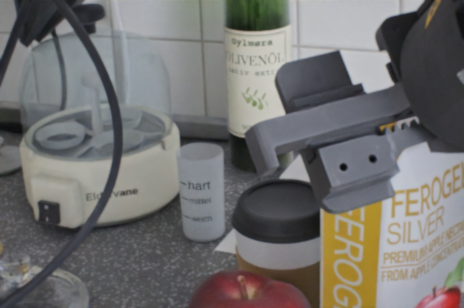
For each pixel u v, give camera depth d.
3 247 0.763
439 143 0.428
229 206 0.818
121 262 0.734
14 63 1.015
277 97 0.848
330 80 0.354
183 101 0.968
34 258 0.744
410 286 0.470
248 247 0.576
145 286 0.699
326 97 0.343
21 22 0.576
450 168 0.468
